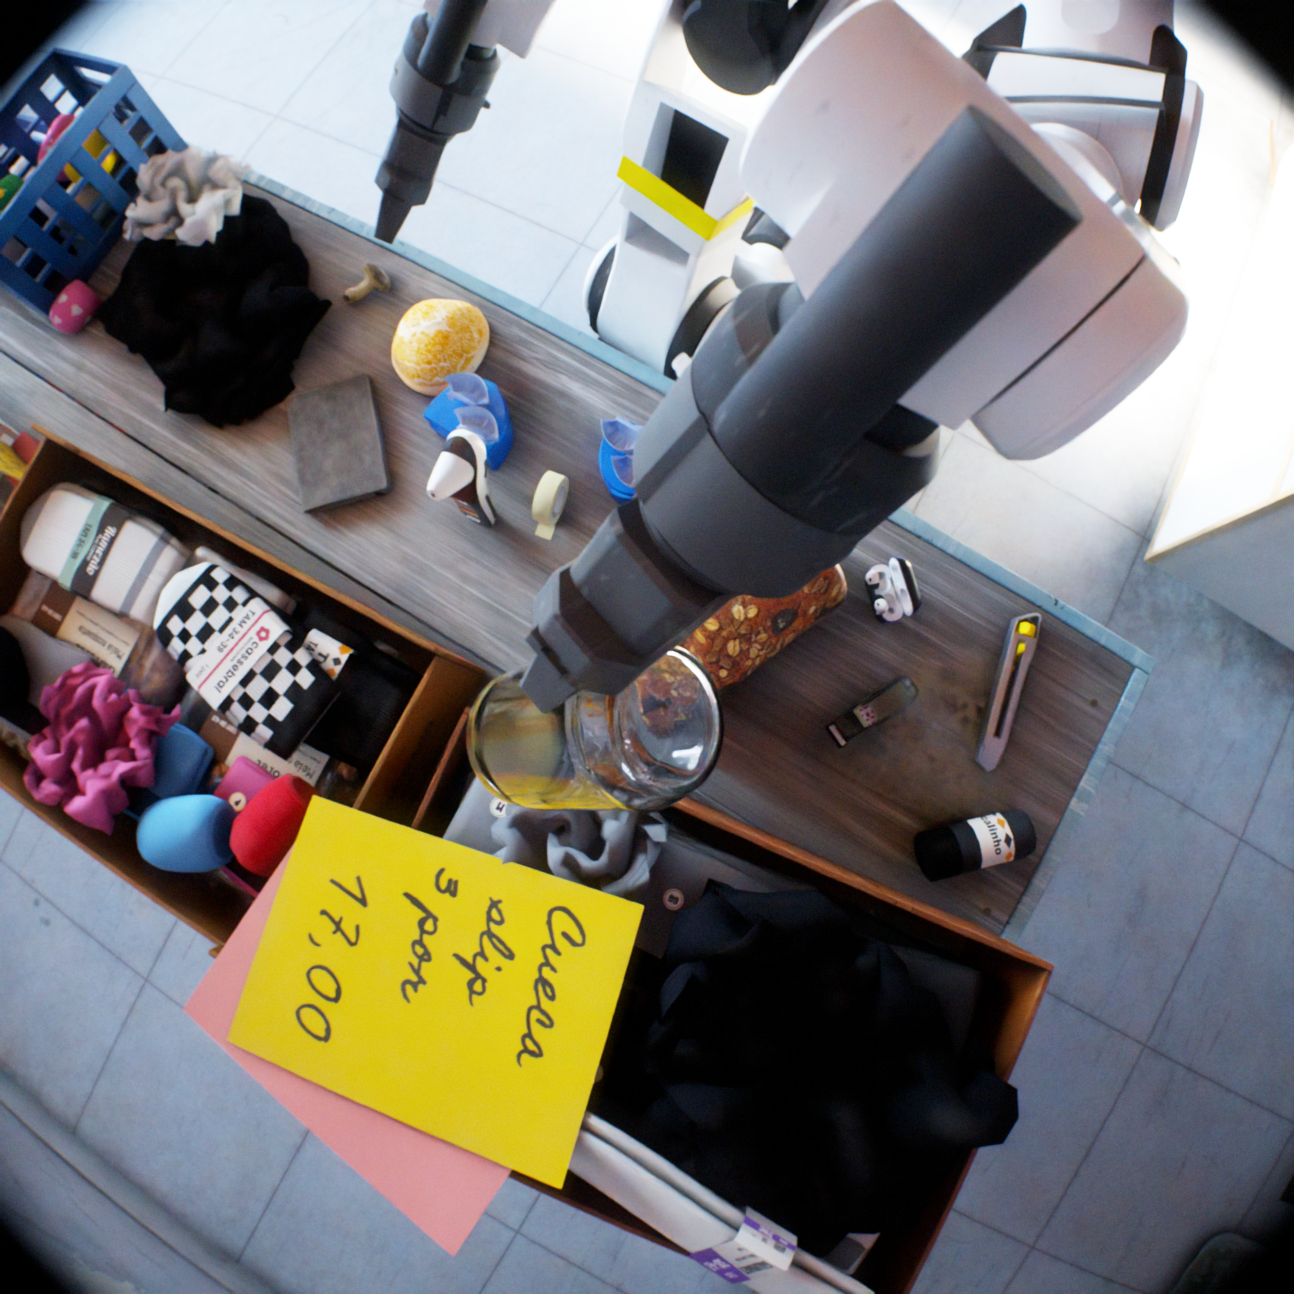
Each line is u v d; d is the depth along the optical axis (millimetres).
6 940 1430
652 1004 569
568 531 818
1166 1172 1287
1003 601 790
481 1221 1328
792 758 776
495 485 828
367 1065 551
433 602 812
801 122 177
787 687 786
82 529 694
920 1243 561
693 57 673
